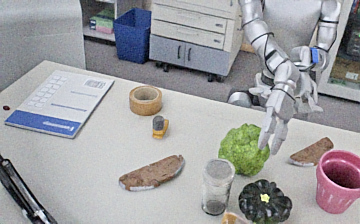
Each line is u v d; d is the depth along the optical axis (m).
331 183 0.788
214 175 0.725
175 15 2.368
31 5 1.220
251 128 0.869
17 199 0.661
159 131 0.949
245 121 1.120
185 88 2.496
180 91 2.451
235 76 2.790
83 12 2.734
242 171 0.868
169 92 1.167
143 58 2.624
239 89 1.326
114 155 0.872
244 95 1.309
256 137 0.865
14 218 0.642
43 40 1.255
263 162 0.888
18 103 0.942
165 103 1.110
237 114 1.143
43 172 0.765
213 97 2.475
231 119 1.114
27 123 0.870
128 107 1.051
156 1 2.327
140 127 0.987
